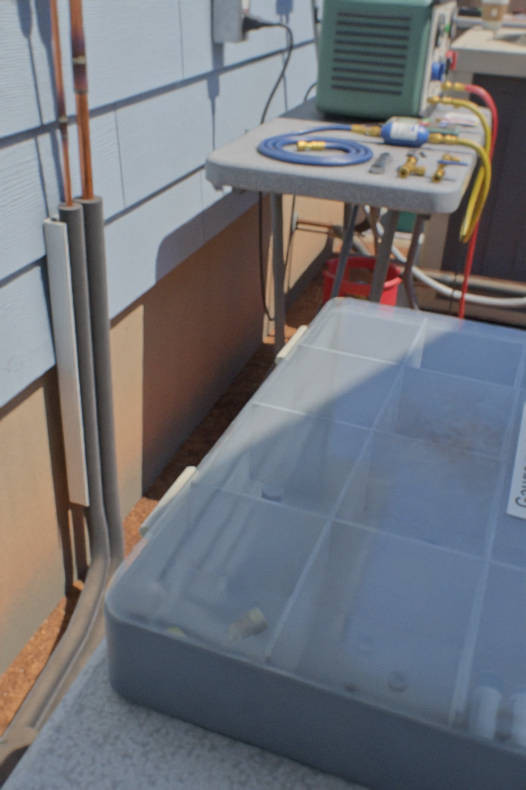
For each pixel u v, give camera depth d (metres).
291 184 1.362
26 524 1.286
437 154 1.509
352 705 0.336
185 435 1.940
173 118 1.472
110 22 1.193
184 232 1.623
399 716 0.329
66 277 1.145
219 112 1.681
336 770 0.359
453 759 0.329
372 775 0.352
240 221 2.017
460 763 0.328
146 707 0.394
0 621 1.268
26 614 1.346
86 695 0.398
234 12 1.524
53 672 1.207
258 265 2.247
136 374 1.586
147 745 0.375
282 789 0.359
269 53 1.931
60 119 1.050
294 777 0.364
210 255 1.857
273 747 0.368
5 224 1.037
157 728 0.384
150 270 1.496
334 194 1.346
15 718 1.137
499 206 2.285
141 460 1.701
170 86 1.441
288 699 0.349
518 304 2.267
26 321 1.133
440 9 1.629
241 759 0.371
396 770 0.345
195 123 1.570
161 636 0.360
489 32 2.563
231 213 1.869
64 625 1.408
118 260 1.370
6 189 1.029
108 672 0.396
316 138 1.530
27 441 1.237
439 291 2.306
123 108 1.289
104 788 0.355
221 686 0.361
